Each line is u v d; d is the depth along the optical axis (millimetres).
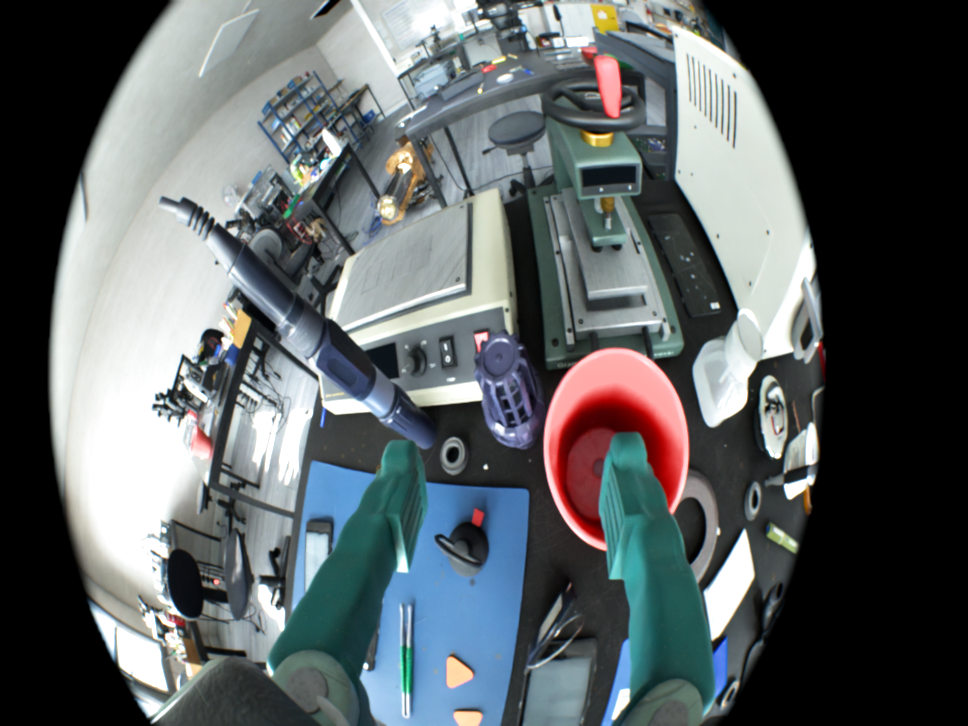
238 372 913
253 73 1938
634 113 92
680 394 171
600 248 203
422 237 319
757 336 69
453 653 191
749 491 78
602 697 106
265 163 2784
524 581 195
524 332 291
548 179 1264
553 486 135
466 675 174
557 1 1941
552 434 154
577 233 228
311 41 2867
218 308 2297
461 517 246
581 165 149
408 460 101
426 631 212
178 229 1609
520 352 149
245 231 1404
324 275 2474
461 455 267
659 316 171
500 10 493
